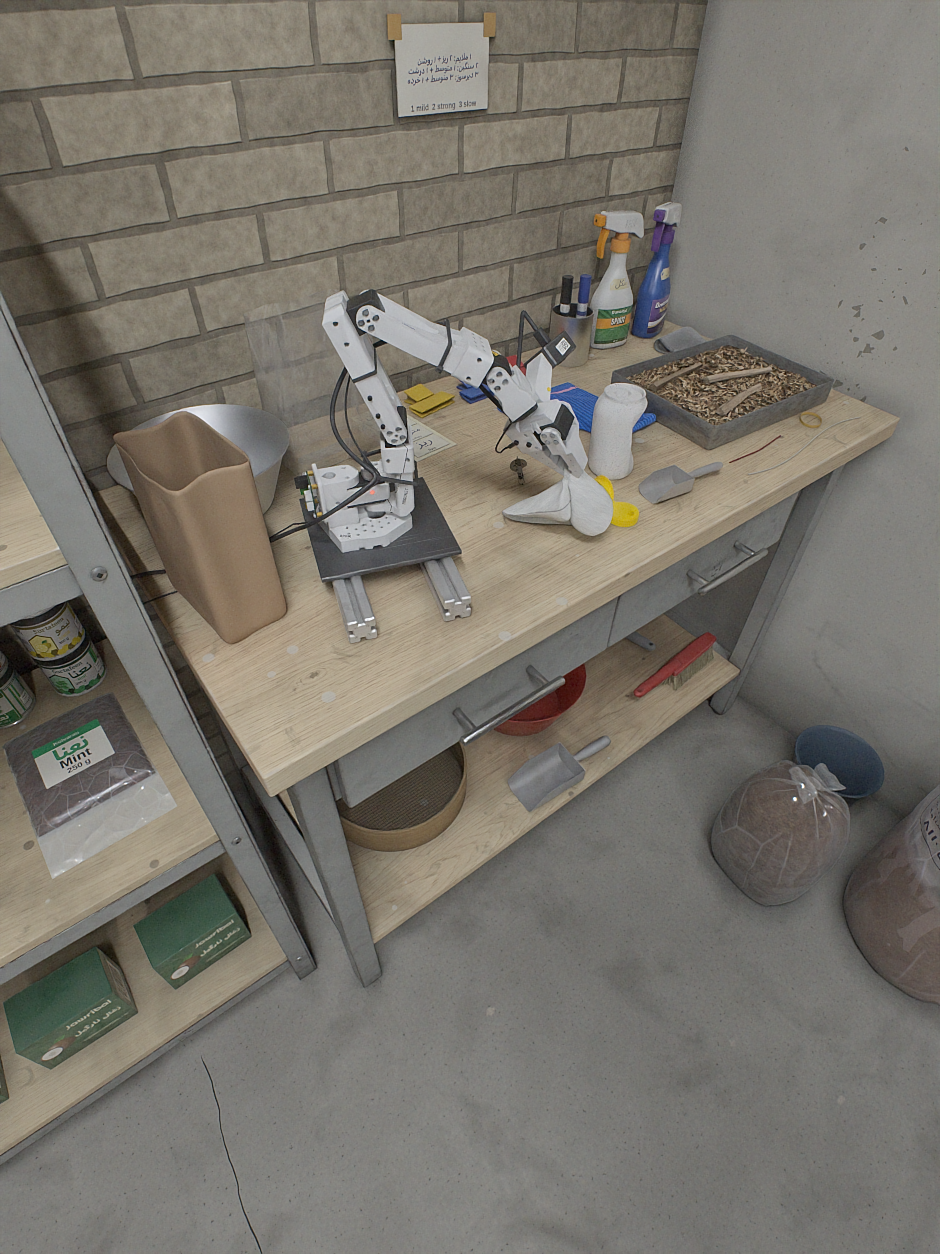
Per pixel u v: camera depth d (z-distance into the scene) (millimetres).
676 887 1324
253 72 732
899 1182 988
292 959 1120
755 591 1491
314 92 781
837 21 911
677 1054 1116
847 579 1294
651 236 1265
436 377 1149
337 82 790
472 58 860
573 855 1370
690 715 1629
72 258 732
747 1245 938
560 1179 994
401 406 689
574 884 1327
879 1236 942
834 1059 1109
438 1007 1165
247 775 1298
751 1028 1144
